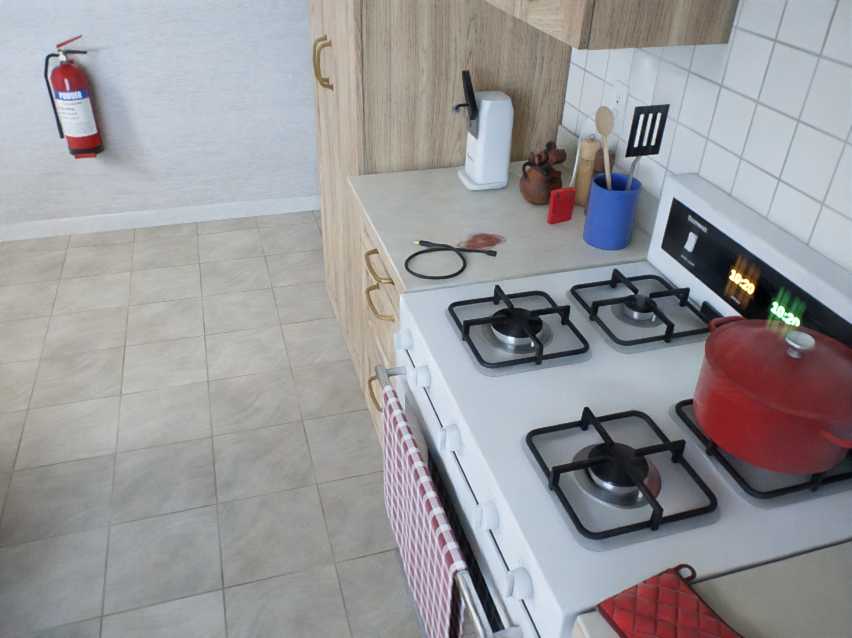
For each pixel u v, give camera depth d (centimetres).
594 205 157.9
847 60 110.7
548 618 89.1
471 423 112.6
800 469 98.1
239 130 351.4
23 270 324.2
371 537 204.9
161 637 177.7
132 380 261.0
